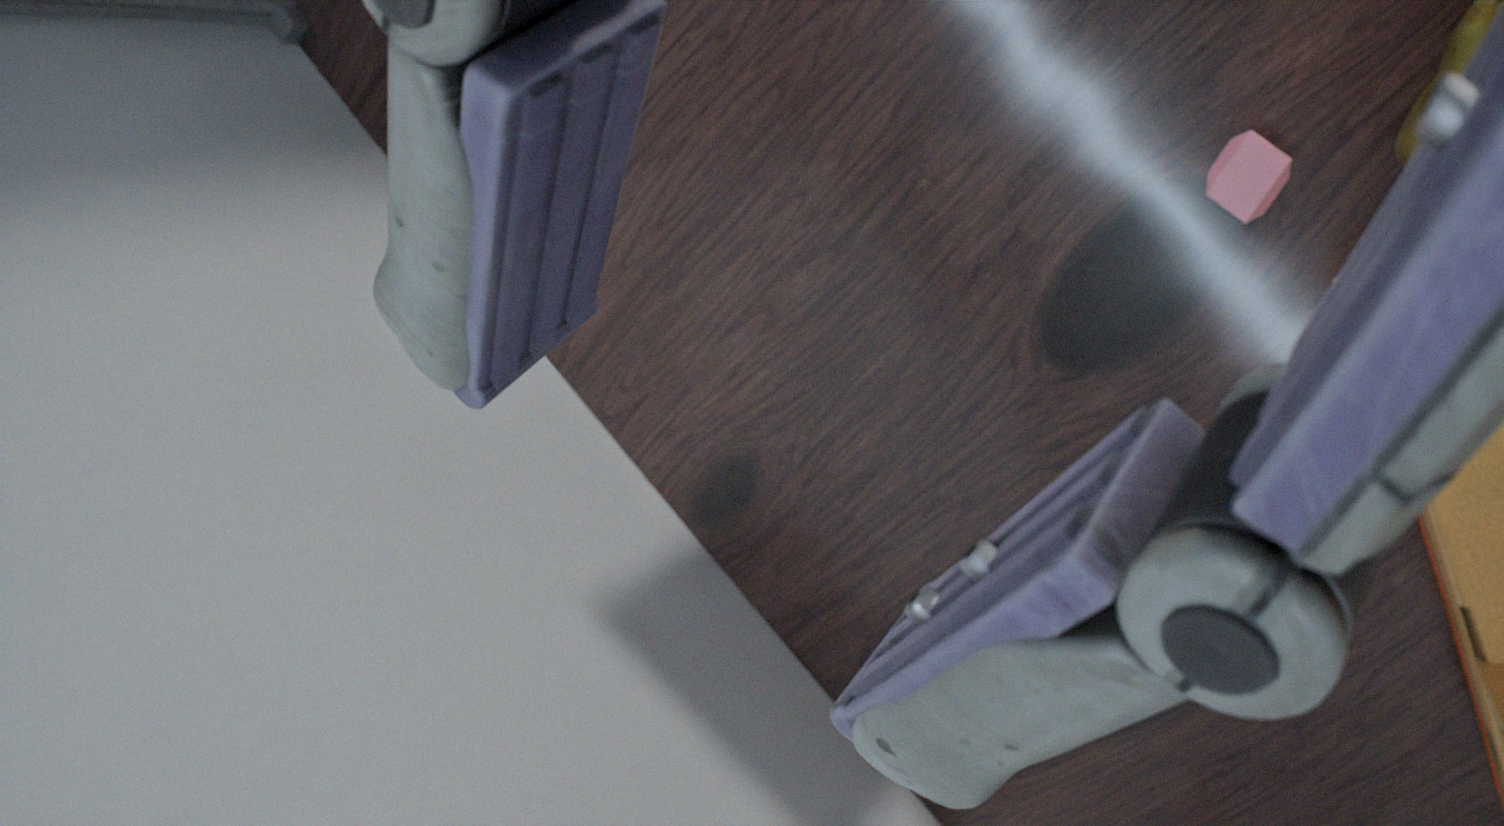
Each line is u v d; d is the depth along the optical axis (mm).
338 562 458
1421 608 505
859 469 607
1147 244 521
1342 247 485
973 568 72
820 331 598
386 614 459
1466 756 510
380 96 676
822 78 564
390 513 498
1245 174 424
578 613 545
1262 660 50
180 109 566
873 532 613
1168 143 506
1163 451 62
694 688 569
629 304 639
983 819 627
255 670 395
